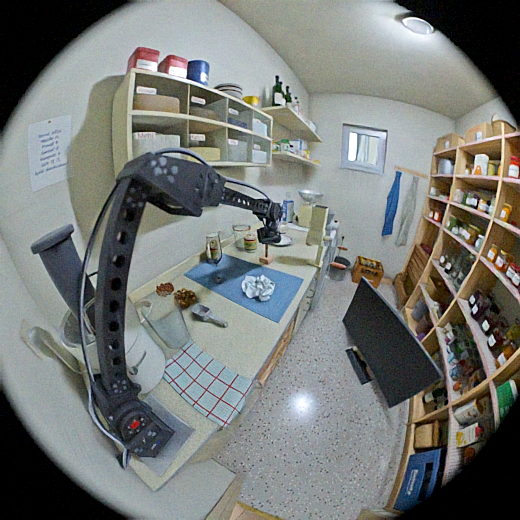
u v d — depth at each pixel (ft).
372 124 4.276
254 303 1.970
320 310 5.480
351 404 2.610
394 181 4.820
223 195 0.989
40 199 0.542
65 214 0.845
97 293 0.429
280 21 1.042
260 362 1.313
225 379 1.145
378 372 2.822
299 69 3.053
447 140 2.257
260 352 1.406
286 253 3.131
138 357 0.831
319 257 2.639
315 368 3.627
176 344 1.403
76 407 0.398
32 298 0.563
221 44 1.229
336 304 5.701
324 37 1.363
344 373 3.385
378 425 1.946
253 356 1.367
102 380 0.418
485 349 0.793
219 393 1.029
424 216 4.483
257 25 1.199
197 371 1.180
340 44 1.466
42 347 0.422
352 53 1.668
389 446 1.378
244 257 2.973
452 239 3.007
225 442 1.845
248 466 1.564
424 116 2.781
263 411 2.703
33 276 0.584
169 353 1.300
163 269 2.218
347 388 3.002
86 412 0.462
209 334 1.557
